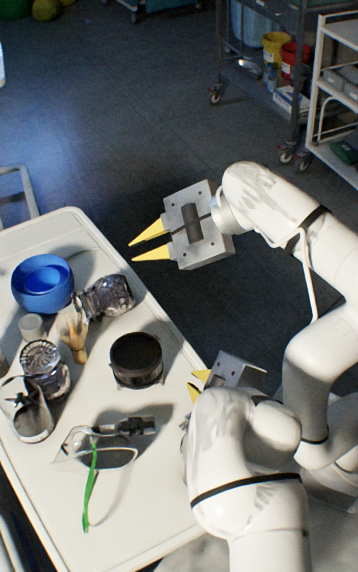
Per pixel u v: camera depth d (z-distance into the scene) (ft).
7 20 16.572
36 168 10.491
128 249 8.805
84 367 3.657
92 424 3.356
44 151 10.896
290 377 2.499
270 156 10.457
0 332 3.884
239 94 12.216
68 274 3.863
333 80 8.520
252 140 10.863
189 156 10.539
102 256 4.387
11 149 11.023
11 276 3.871
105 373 3.619
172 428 3.322
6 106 12.349
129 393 3.506
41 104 12.298
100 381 3.576
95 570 2.725
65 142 11.088
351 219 9.123
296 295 8.004
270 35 11.204
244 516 1.673
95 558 2.770
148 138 11.042
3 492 3.796
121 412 3.411
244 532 1.680
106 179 10.128
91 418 3.386
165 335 3.821
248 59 12.683
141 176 10.146
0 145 11.160
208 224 2.992
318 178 9.934
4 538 3.258
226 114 11.602
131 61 13.671
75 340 3.529
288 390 2.561
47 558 5.500
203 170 10.204
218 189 2.907
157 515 2.938
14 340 3.831
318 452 2.677
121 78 13.004
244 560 1.610
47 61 13.985
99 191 9.884
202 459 1.812
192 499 1.767
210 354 7.345
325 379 2.411
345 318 2.488
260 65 11.372
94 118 11.706
